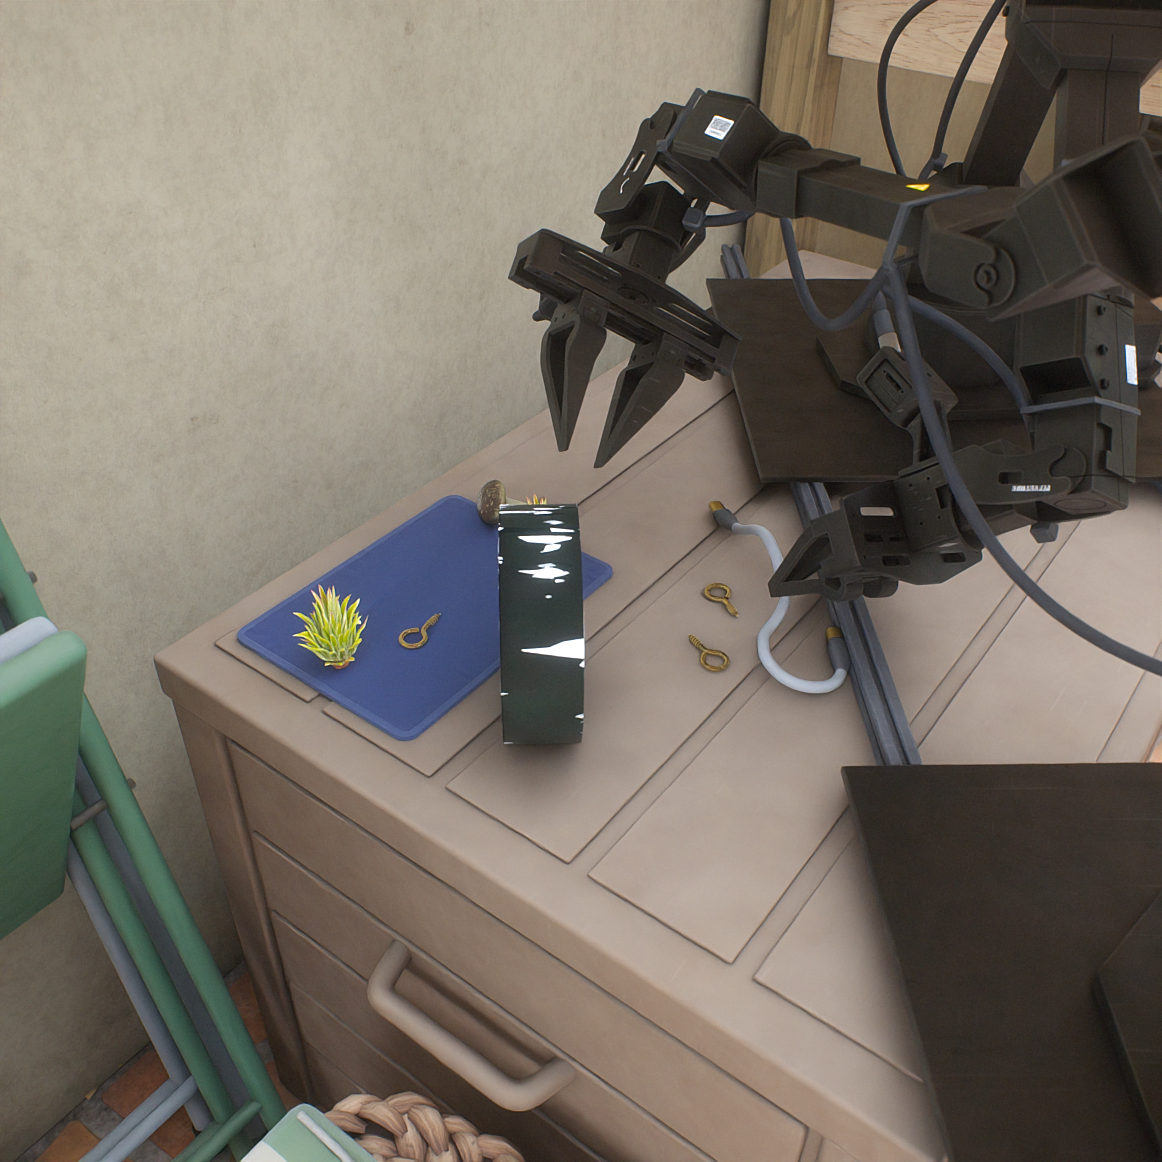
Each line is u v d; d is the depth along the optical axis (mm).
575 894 617
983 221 515
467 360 1134
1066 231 451
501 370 1185
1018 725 720
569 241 674
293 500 1011
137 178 772
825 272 1275
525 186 1103
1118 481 621
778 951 588
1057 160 658
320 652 724
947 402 688
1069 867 600
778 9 1306
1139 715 734
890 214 568
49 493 810
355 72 885
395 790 672
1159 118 2846
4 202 706
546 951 651
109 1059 1102
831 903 612
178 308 838
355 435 1044
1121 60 647
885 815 626
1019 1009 535
